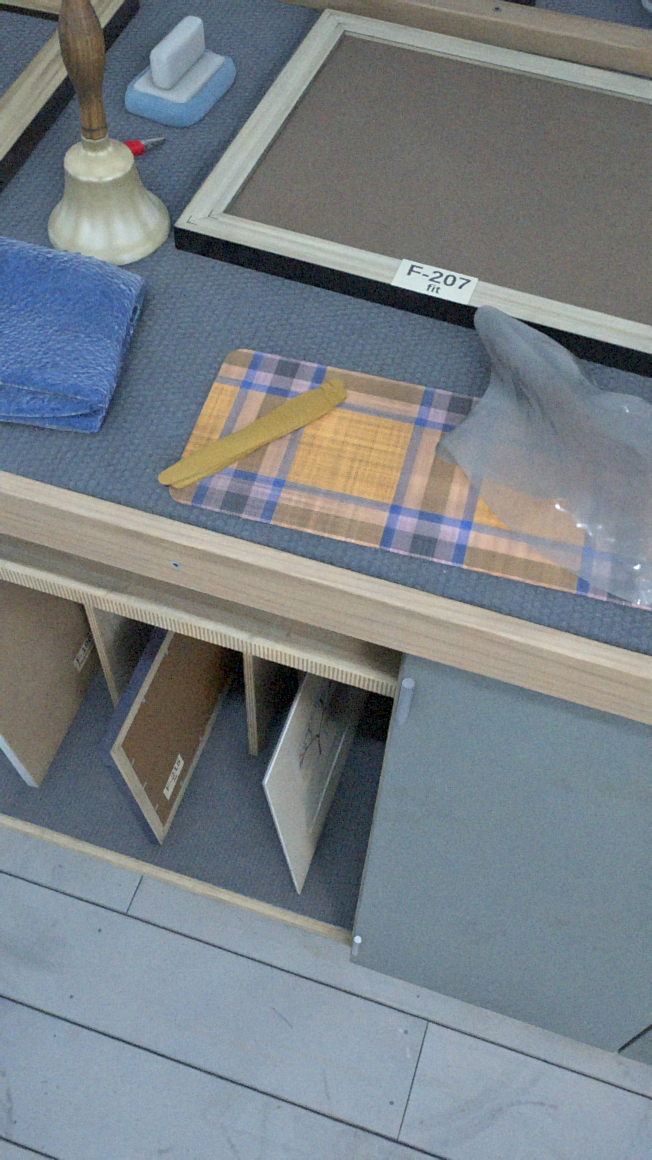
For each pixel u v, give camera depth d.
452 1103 1.253
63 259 0.653
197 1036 1.286
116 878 1.389
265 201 0.720
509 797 0.756
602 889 0.834
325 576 0.574
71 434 0.623
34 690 1.259
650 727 0.623
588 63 0.849
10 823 1.304
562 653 0.553
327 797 1.293
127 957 1.335
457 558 0.579
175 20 0.871
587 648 0.554
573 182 0.741
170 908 1.370
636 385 0.657
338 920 1.242
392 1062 1.276
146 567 0.618
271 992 1.317
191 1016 1.299
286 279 0.702
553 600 0.568
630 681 0.553
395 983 1.326
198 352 0.663
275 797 1.060
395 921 1.061
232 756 1.352
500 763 0.719
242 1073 1.265
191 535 0.587
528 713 0.654
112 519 0.592
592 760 0.676
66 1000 1.305
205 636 0.760
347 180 0.735
